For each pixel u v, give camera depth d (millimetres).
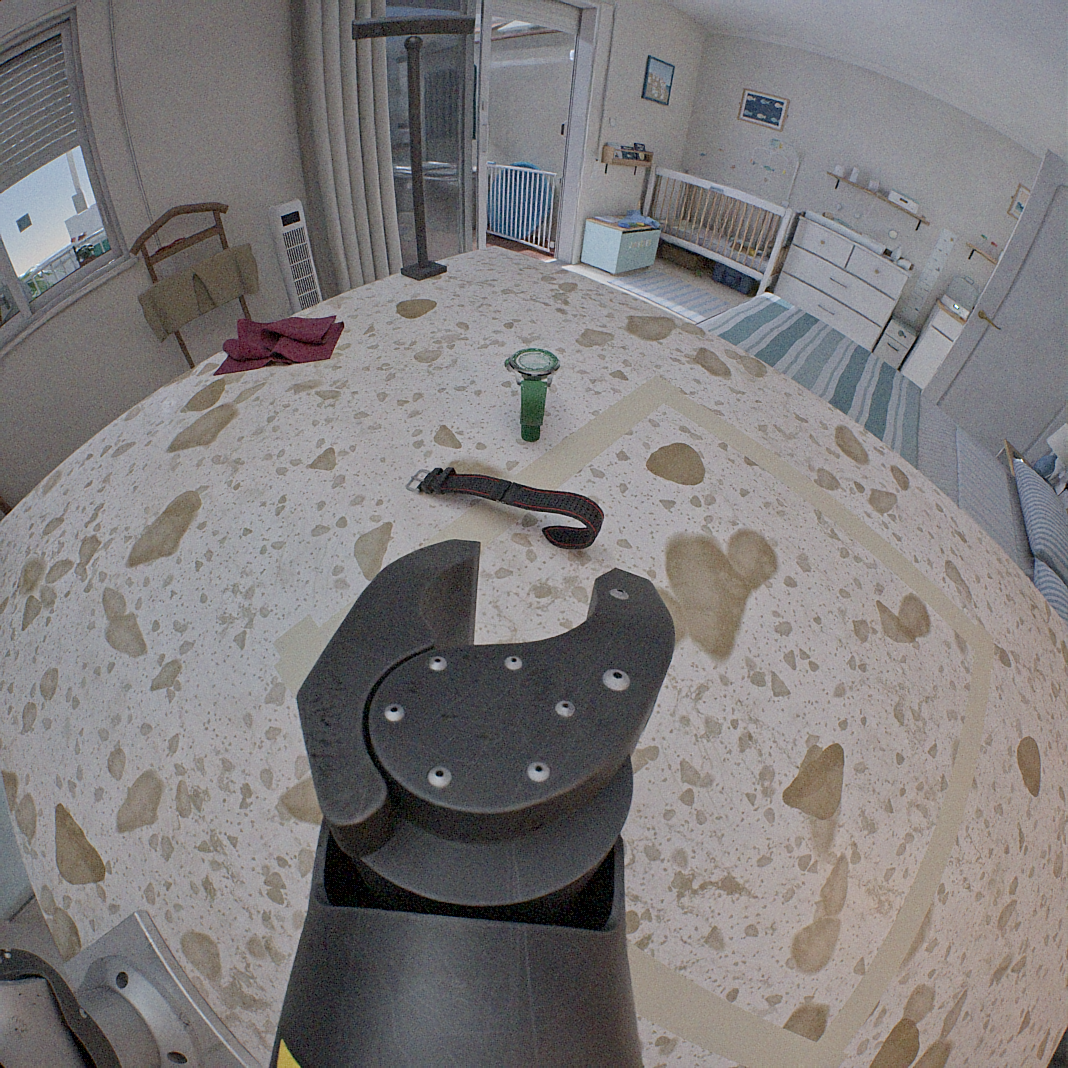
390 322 504
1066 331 830
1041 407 1150
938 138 1221
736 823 200
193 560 277
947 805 186
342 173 1318
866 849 179
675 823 202
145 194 817
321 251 1666
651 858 189
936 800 191
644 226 2749
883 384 1248
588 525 274
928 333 2069
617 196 2798
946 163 1315
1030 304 949
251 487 325
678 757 226
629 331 521
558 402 413
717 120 2390
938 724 228
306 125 1121
